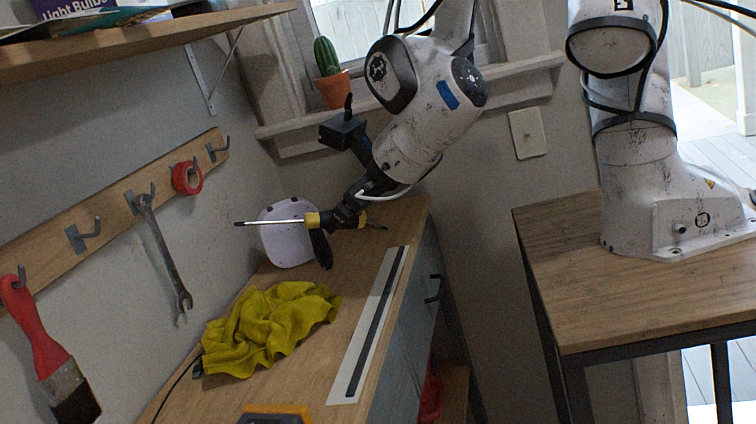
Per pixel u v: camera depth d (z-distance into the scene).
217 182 1.132
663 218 0.777
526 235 0.977
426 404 1.235
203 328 0.998
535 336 1.435
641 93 0.724
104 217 0.802
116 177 0.865
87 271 0.776
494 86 1.195
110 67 0.898
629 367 1.417
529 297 1.395
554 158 1.247
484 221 1.339
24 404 0.649
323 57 1.227
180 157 1.002
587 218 0.970
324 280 1.031
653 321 0.670
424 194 1.311
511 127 1.233
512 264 1.368
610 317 0.701
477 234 1.356
